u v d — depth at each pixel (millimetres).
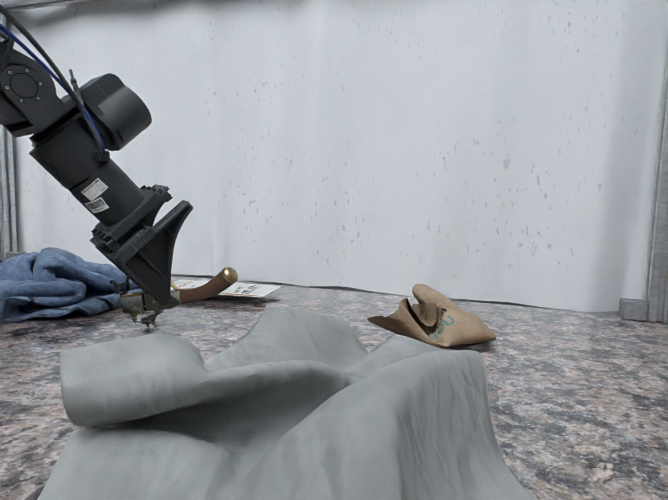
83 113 460
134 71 972
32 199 1098
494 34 746
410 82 799
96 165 492
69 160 477
